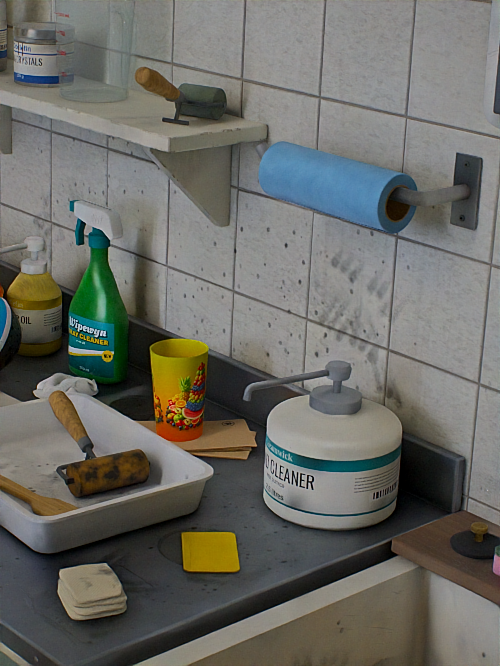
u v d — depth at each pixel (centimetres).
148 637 158.4
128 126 199.2
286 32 198.5
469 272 182.4
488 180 177.5
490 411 184.1
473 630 176.2
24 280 235.4
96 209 221.6
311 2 194.0
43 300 234.9
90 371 227.8
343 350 201.7
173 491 182.2
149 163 225.8
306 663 169.5
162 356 201.8
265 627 163.9
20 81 224.4
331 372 184.2
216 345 221.9
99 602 160.7
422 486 192.9
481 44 174.6
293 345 209.1
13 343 223.2
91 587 162.0
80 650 154.9
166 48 217.8
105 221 220.8
